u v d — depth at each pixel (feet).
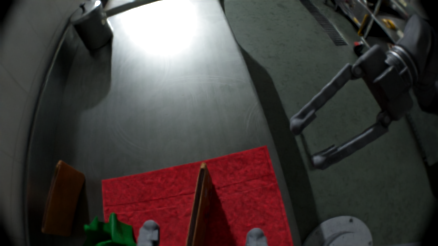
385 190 3.695
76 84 2.033
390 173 3.855
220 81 1.847
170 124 1.691
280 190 1.388
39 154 1.430
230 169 1.475
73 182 1.365
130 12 2.588
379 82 0.647
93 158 1.602
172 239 1.273
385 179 3.816
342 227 3.393
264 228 1.267
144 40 2.220
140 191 1.442
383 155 4.093
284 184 1.404
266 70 5.476
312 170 4.181
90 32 2.036
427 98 1.020
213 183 1.438
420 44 0.544
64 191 1.257
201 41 2.112
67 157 1.622
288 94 5.085
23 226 1.008
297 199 3.941
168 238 1.278
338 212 3.686
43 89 1.625
